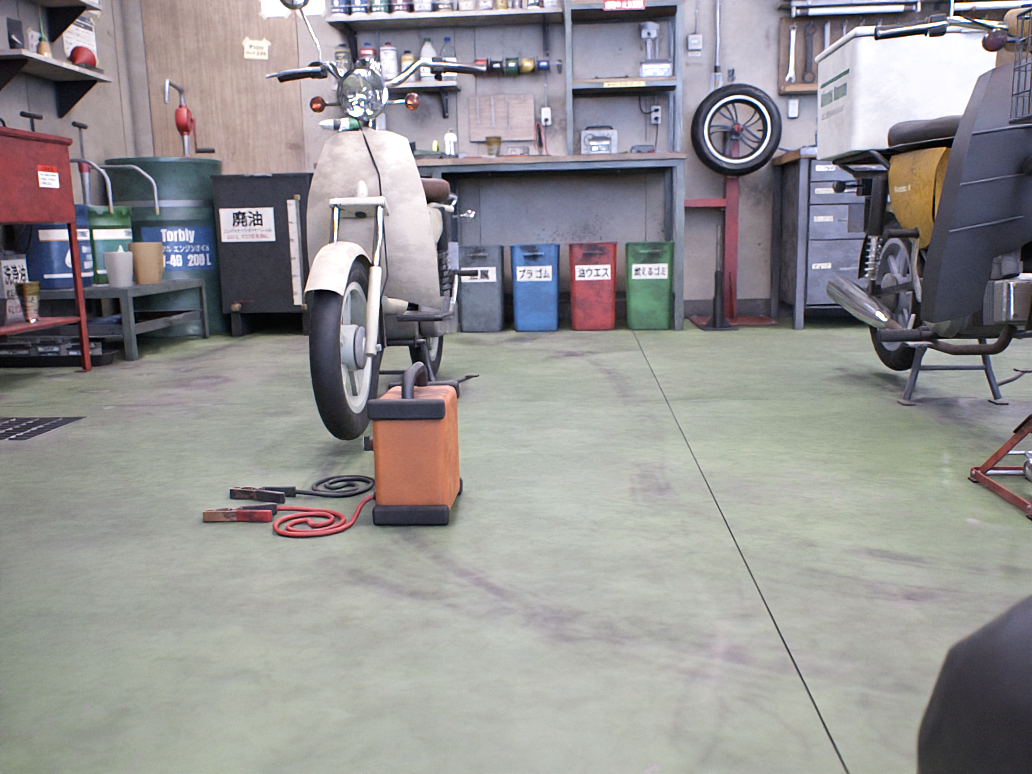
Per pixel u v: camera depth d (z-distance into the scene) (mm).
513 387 2938
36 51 3983
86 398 2917
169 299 4575
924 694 981
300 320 5126
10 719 972
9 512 1713
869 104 2710
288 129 4947
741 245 4890
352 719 957
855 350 3599
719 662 1063
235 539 1531
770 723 931
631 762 869
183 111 4512
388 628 1174
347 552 1457
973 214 1998
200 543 1515
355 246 2037
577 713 958
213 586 1328
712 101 4517
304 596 1284
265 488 1769
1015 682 508
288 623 1196
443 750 896
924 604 1210
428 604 1247
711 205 4665
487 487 1806
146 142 5010
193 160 4542
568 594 1270
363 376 2200
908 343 2232
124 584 1344
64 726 956
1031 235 2006
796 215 4450
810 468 1890
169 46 4912
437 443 1561
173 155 5015
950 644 1094
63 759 895
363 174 2232
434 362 3151
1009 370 3045
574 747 896
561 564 1384
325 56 4865
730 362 3362
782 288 4779
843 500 1669
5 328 3099
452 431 1652
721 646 1103
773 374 3074
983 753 511
